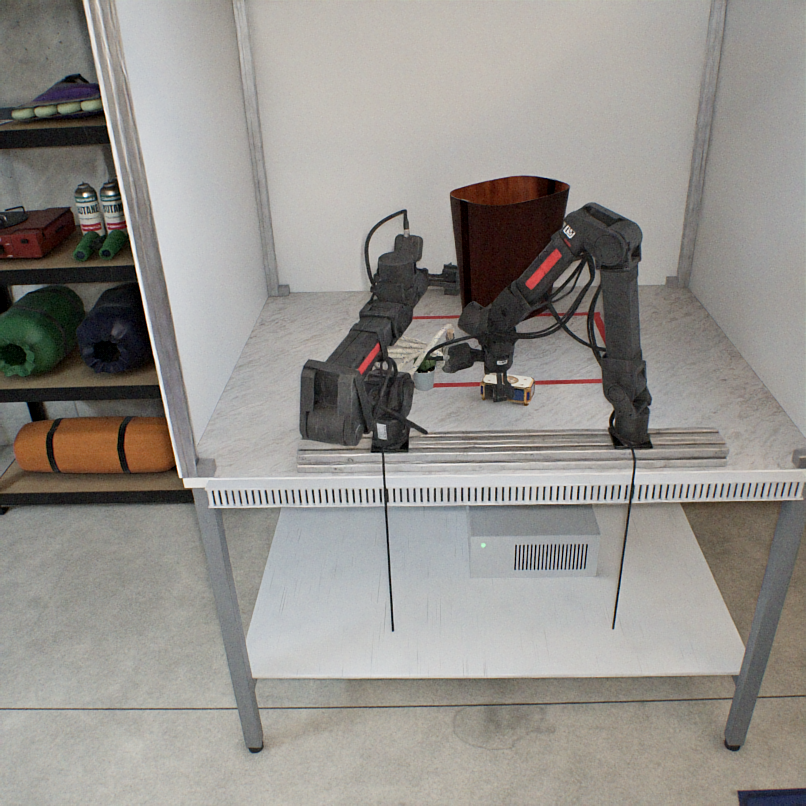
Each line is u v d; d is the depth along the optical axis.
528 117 2.064
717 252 2.011
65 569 2.518
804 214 1.524
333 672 1.821
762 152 1.714
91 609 2.355
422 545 2.208
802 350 1.548
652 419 1.625
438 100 2.050
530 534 2.013
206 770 1.864
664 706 1.978
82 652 2.205
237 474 1.503
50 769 1.875
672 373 1.798
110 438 2.747
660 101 2.034
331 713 1.999
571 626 1.920
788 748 1.854
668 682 2.044
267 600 2.037
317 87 2.042
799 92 1.528
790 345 1.601
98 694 2.073
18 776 1.859
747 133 1.794
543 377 1.803
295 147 2.119
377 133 2.095
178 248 1.496
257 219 2.174
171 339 1.360
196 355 1.601
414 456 1.473
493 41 1.977
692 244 2.187
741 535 2.548
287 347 1.992
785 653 2.110
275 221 2.220
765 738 1.881
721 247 1.981
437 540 2.225
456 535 2.241
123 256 2.406
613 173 2.129
